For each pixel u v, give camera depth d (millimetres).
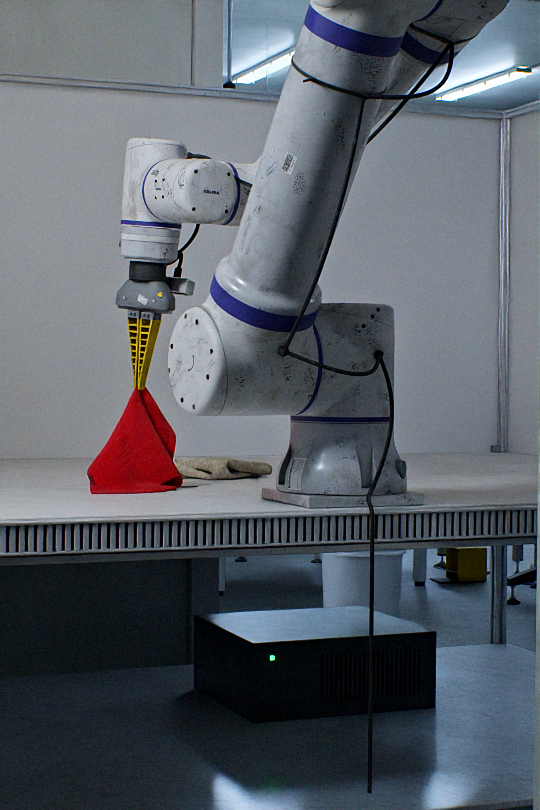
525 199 3689
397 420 3677
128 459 2476
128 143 2448
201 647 3153
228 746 2700
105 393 3407
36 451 3352
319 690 2927
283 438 3569
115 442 2472
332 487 2217
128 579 3540
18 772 2509
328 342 2211
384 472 2238
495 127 3758
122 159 3408
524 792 2412
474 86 11908
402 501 2249
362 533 2181
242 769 2544
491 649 3663
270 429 3556
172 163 2354
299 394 2198
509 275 3761
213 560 3597
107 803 2335
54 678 3280
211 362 2121
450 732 2815
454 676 3336
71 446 3381
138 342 2497
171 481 2523
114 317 3411
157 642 3571
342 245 3613
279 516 2131
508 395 3767
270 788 2429
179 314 3467
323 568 5247
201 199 2298
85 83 3352
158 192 2350
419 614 5603
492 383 3772
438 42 2017
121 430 2475
